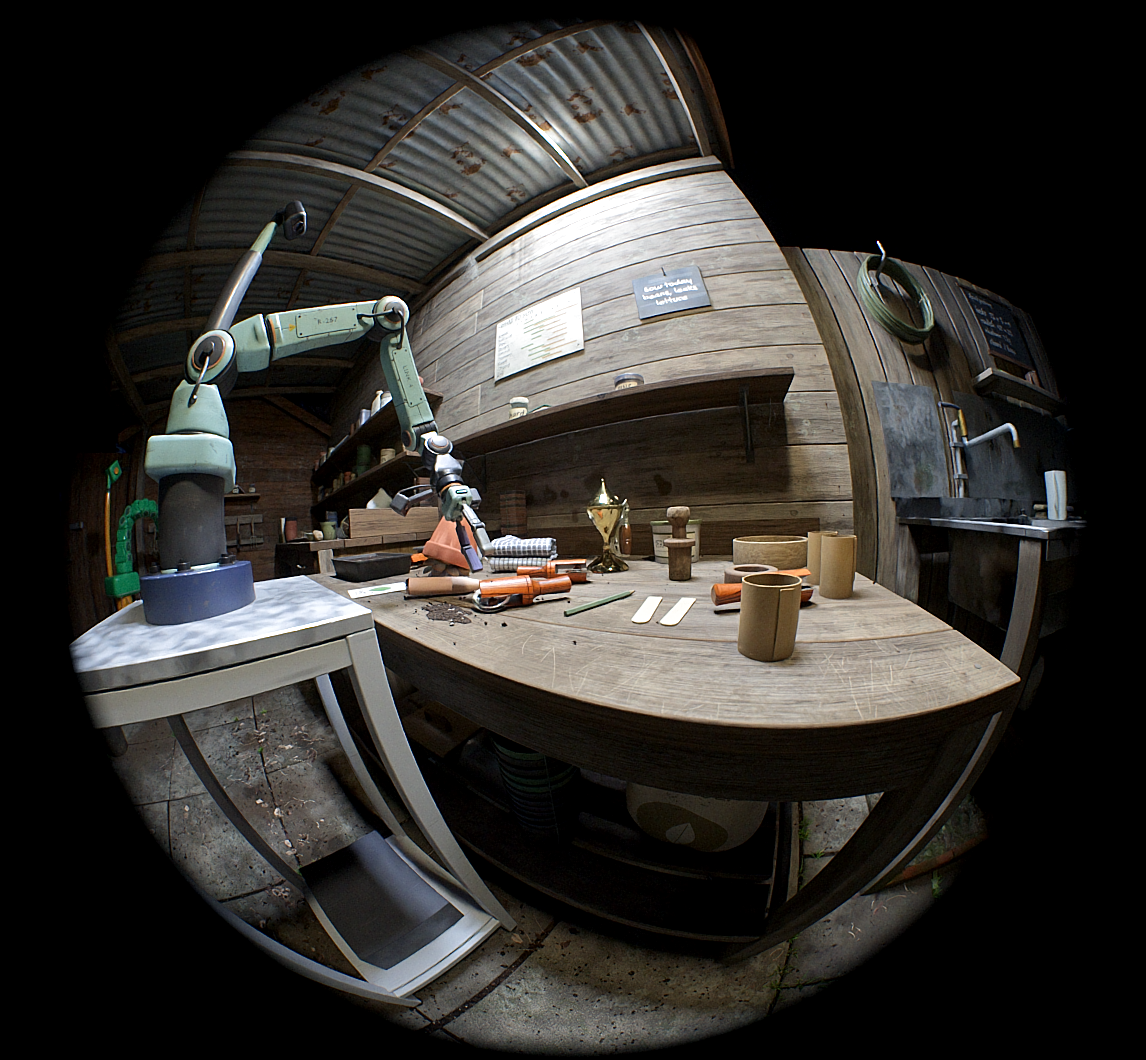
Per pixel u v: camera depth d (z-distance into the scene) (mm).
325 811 458
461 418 1214
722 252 598
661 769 163
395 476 1529
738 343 648
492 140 413
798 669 153
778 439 634
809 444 592
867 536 578
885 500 536
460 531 423
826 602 262
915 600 421
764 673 161
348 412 2071
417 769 219
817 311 550
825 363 525
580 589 470
